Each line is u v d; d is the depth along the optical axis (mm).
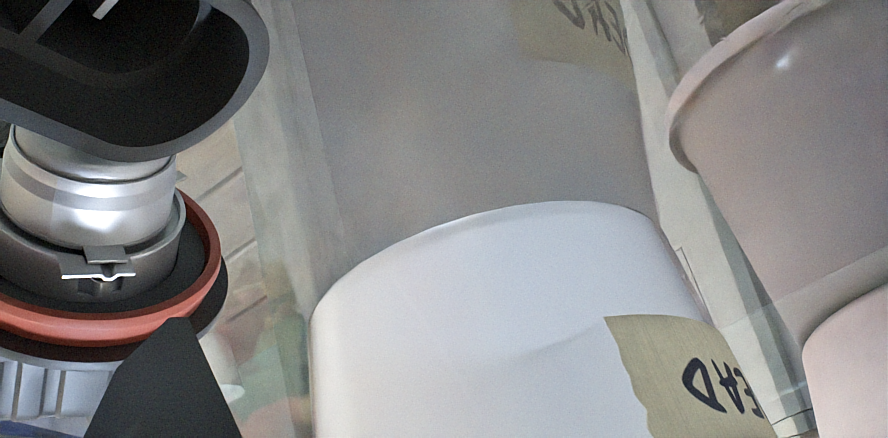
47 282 132
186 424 79
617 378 187
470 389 187
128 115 89
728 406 193
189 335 102
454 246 201
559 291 195
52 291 133
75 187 129
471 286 196
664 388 188
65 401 140
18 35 84
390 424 192
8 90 81
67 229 131
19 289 133
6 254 133
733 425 191
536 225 202
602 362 188
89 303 133
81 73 89
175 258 142
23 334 131
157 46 92
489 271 197
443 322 194
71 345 131
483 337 191
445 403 188
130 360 95
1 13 84
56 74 87
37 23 84
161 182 134
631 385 187
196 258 144
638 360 190
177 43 91
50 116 82
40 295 133
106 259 131
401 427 190
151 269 136
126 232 133
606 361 189
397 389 193
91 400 141
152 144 88
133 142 88
